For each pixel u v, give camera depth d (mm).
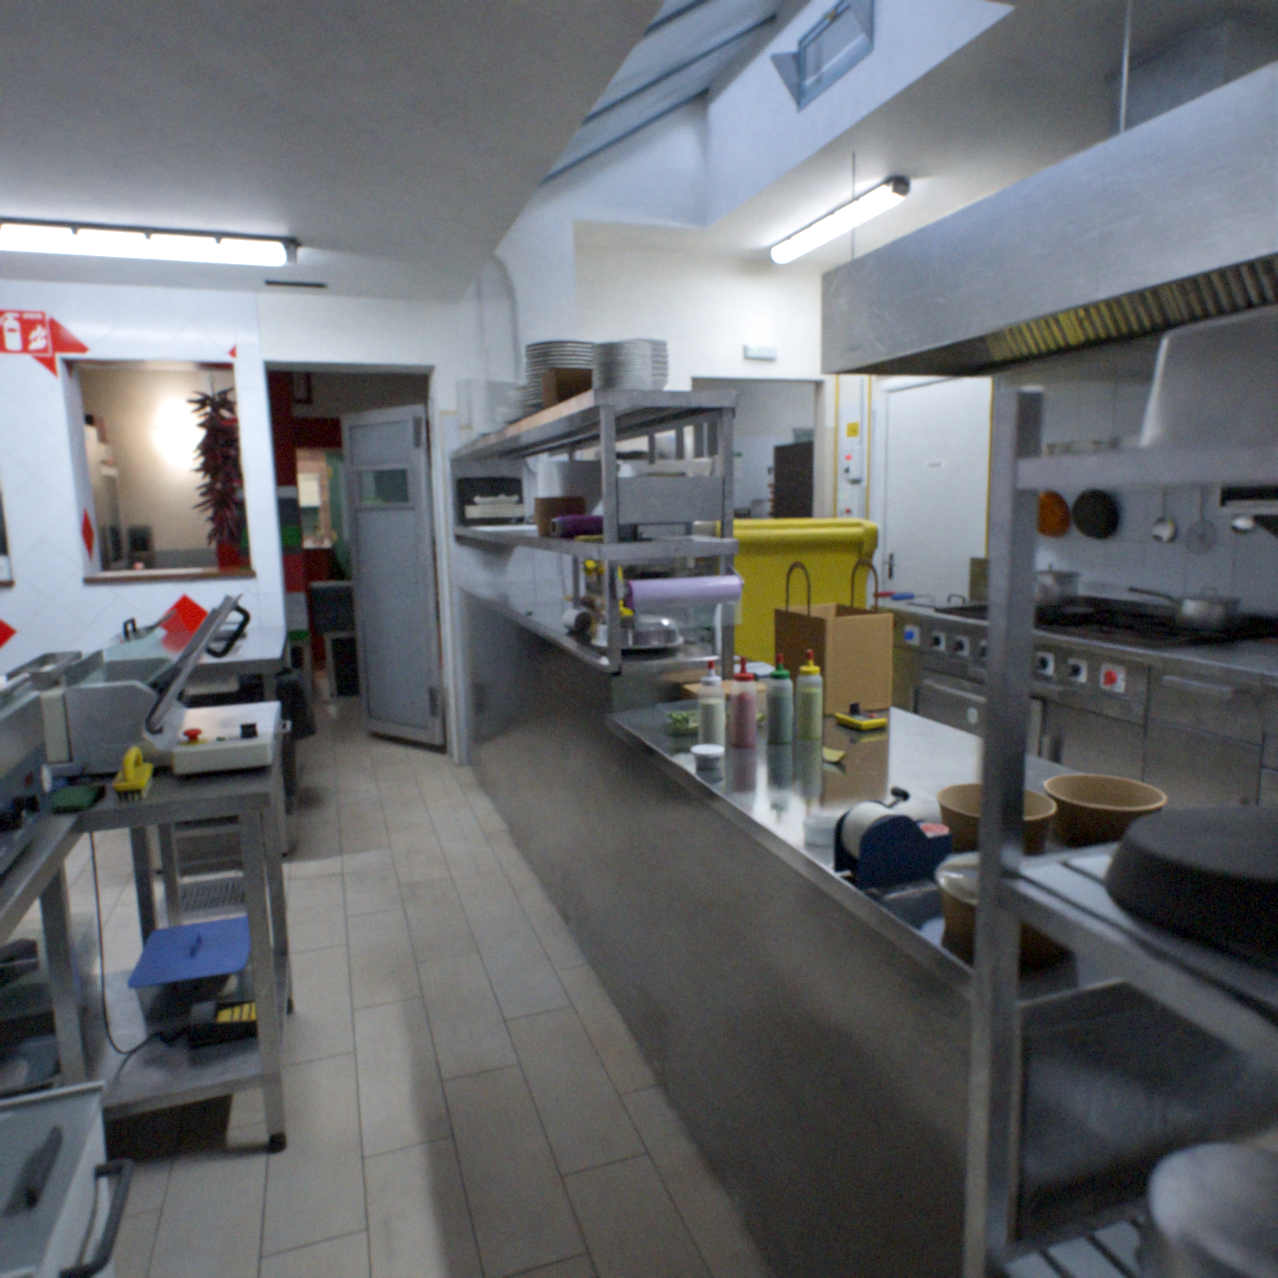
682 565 5840
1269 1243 799
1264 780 2681
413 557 5109
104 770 2004
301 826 4132
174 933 2451
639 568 5746
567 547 2602
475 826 4080
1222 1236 807
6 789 1489
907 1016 1193
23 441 4151
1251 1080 1125
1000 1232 942
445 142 2626
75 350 4169
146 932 2535
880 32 3478
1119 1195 1074
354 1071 2326
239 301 4362
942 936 1137
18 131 2488
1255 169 2273
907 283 3604
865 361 3912
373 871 3602
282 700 4107
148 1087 1962
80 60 2107
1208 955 723
